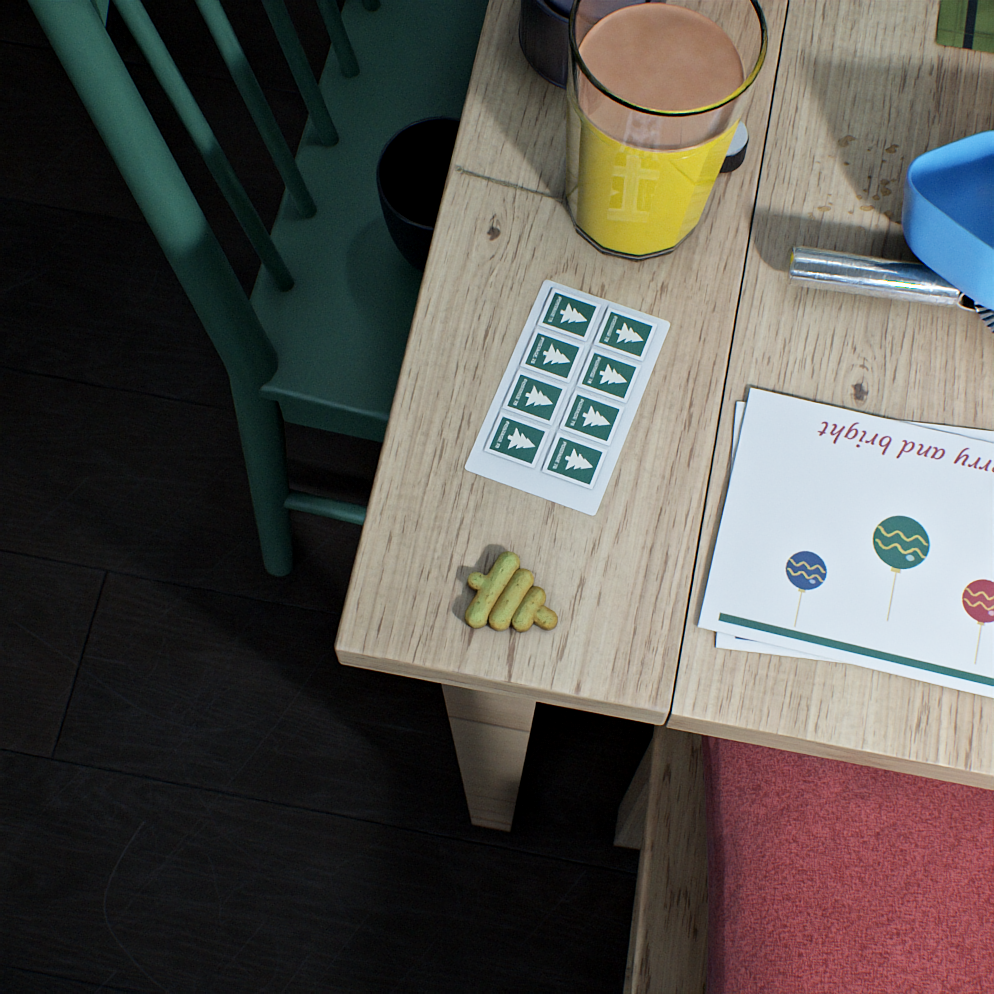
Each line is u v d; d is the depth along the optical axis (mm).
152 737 1554
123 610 1595
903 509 836
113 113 887
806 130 914
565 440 848
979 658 810
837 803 978
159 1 1832
